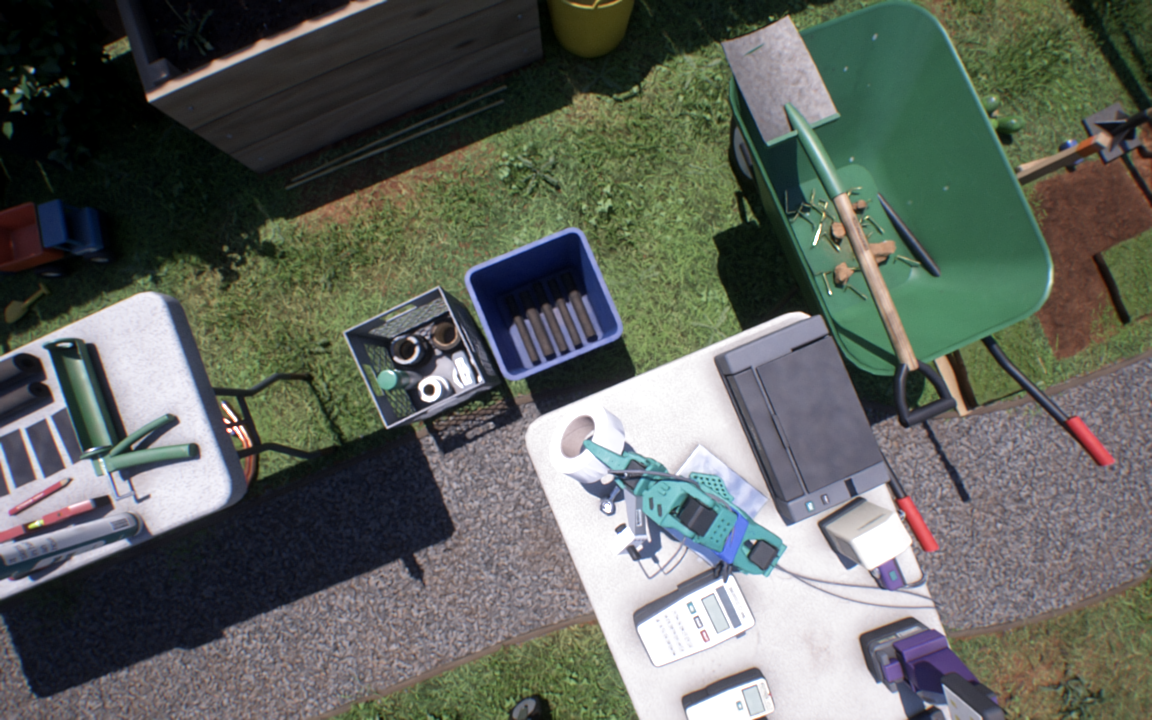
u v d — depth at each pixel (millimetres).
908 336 1008
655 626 696
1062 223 1522
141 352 761
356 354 1234
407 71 1365
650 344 1504
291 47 1135
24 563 571
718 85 1537
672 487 493
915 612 742
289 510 1489
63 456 754
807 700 736
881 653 684
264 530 1486
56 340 711
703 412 755
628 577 745
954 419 1492
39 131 1351
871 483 685
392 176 1530
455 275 1516
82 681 1466
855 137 1149
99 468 715
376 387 1501
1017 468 1491
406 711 1459
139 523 742
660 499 494
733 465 752
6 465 753
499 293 1484
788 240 1028
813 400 684
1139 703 1453
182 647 1471
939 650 666
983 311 987
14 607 1476
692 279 1513
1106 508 1484
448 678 1464
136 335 762
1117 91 1541
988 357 1429
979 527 1479
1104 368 1501
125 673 1467
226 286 1510
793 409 684
